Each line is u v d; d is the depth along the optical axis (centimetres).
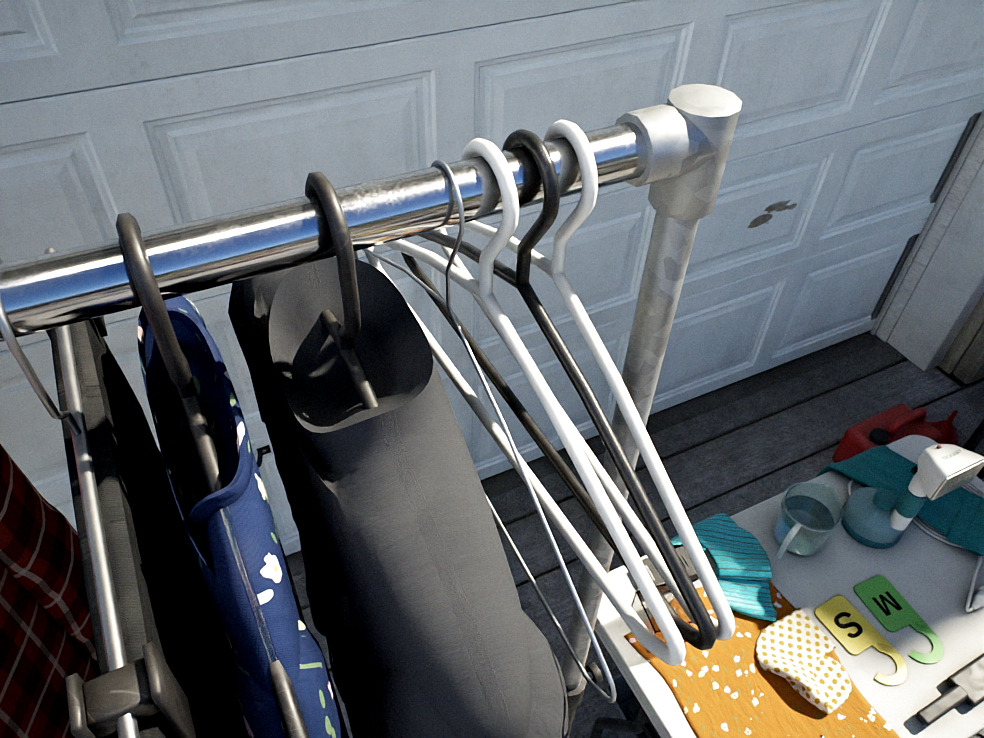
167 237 32.9
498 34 147.6
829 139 214.6
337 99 142.8
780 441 263.8
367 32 135.8
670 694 127.6
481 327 201.1
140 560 36.3
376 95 145.5
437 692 33.6
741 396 278.5
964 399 280.6
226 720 45.7
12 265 31.2
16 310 30.8
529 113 163.0
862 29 192.5
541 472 251.5
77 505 36.6
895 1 191.1
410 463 37.5
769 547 148.3
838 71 198.5
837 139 216.2
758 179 214.0
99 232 137.9
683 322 241.8
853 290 277.4
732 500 245.6
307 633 35.8
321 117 142.7
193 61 126.0
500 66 153.9
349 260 34.8
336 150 148.1
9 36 113.8
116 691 28.7
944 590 142.8
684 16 164.8
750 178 212.2
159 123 130.5
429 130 155.2
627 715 194.6
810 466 256.4
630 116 41.4
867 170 232.9
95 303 32.0
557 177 38.1
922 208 261.6
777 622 136.8
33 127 121.7
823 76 197.1
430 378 38.7
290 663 33.5
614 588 42.3
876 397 280.1
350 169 152.2
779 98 195.0
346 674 50.1
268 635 33.3
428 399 38.6
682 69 174.6
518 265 43.9
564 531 44.9
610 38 160.7
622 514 46.0
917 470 134.1
